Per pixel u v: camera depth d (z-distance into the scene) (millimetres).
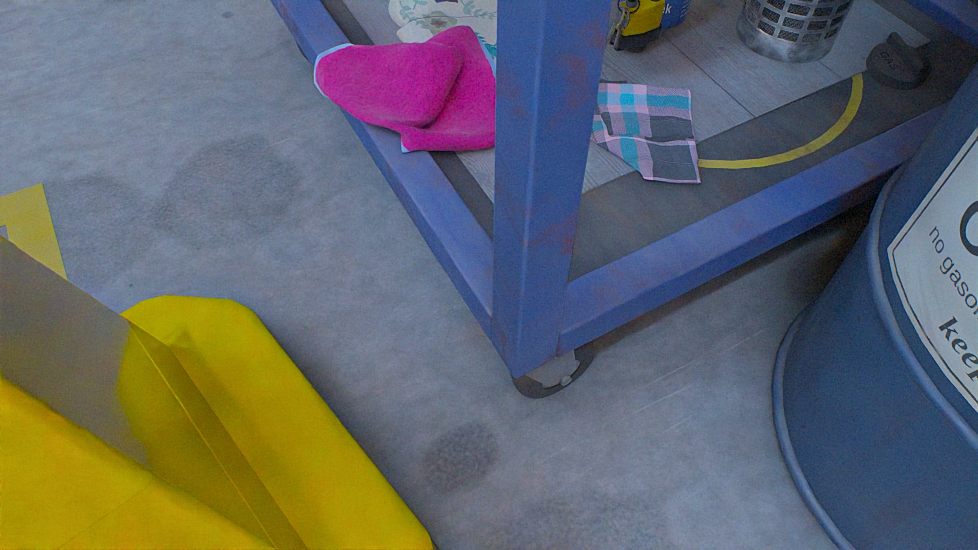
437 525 600
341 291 738
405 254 766
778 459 635
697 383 678
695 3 803
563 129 356
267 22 1003
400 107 676
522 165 373
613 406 664
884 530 534
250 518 418
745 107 703
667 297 589
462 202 611
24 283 359
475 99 696
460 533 596
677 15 760
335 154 853
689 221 621
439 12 766
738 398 670
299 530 502
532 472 627
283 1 780
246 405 570
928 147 464
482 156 662
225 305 626
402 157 642
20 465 272
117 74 936
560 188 393
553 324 516
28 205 803
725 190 642
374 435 647
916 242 445
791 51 731
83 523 307
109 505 311
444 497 614
